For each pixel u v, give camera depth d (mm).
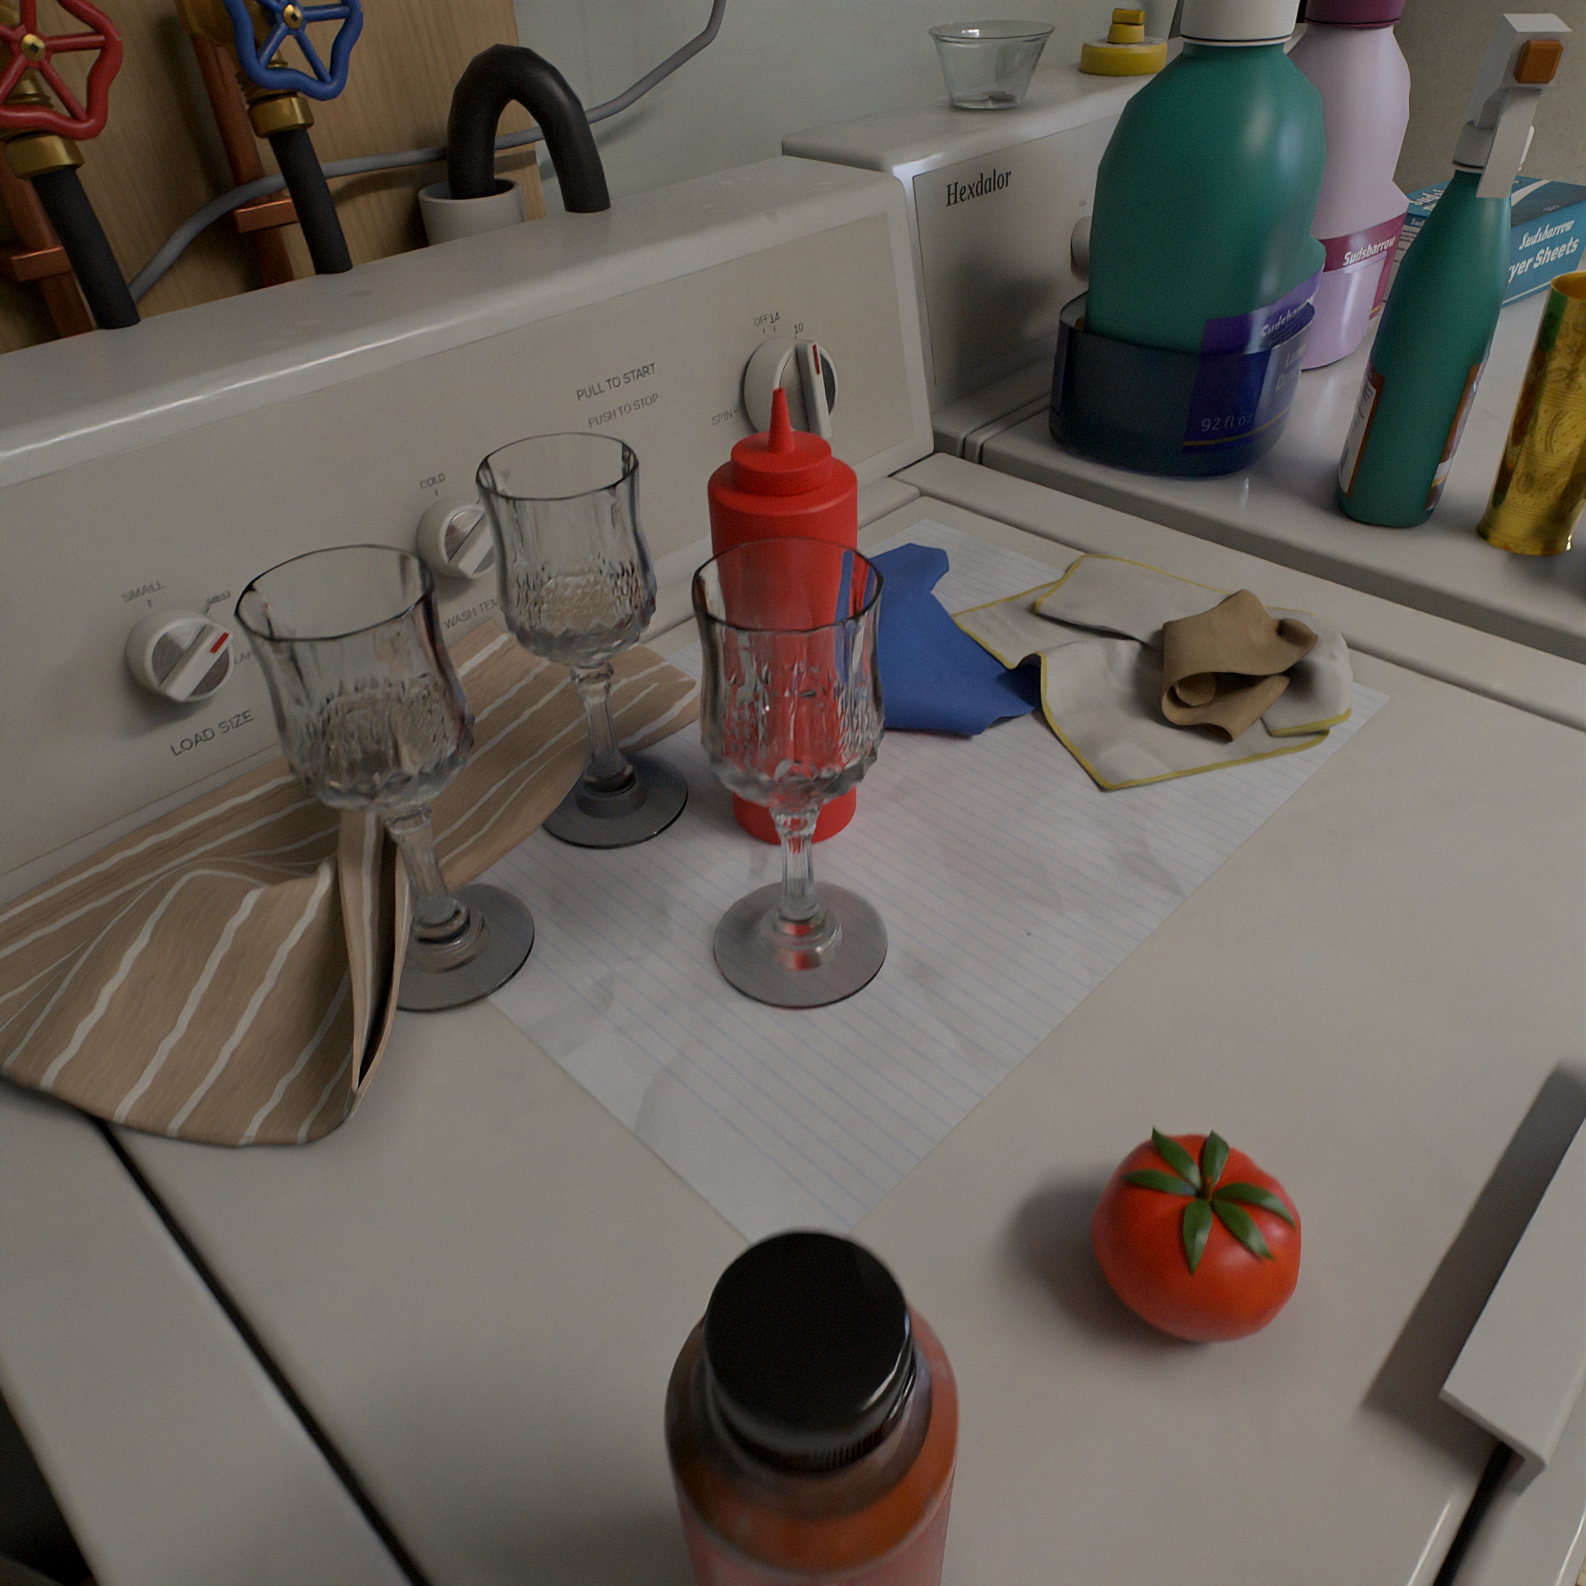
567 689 599
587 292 607
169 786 524
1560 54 550
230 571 519
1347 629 634
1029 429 853
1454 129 1162
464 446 580
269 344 525
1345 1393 331
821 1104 409
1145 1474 316
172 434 490
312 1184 391
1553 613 640
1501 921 467
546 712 583
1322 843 505
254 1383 341
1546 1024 428
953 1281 359
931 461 815
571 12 756
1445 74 1147
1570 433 642
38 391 487
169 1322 356
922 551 702
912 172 806
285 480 525
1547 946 457
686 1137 401
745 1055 427
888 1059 423
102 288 536
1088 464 804
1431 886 484
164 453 489
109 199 602
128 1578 304
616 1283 362
